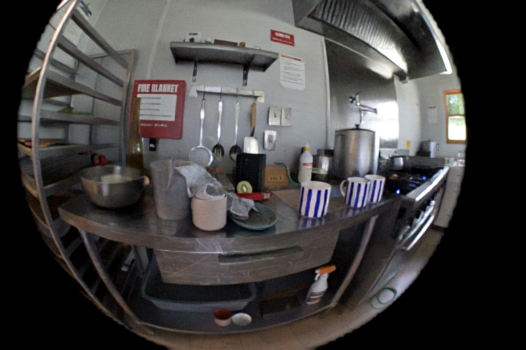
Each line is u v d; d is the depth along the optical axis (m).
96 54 0.716
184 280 0.300
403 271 0.542
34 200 0.207
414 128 1.526
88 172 0.381
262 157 0.615
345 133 0.844
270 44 1.044
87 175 0.374
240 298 0.614
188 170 0.383
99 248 0.434
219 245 0.315
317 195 0.404
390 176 0.692
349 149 0.817
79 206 0.284
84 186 0.292
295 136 1.081
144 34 0.867
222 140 0.985
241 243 0.325
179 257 0.300
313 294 0.521
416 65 1.182
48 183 0.247
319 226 0.367
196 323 0.394
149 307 0.414
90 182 0.290
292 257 0.320
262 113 1.033
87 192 0.294
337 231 0.388
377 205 0.428
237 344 0.348
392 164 0.989
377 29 1.004
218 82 0.977
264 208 0.464
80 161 0.466
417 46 1.061
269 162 1.045
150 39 0.879
